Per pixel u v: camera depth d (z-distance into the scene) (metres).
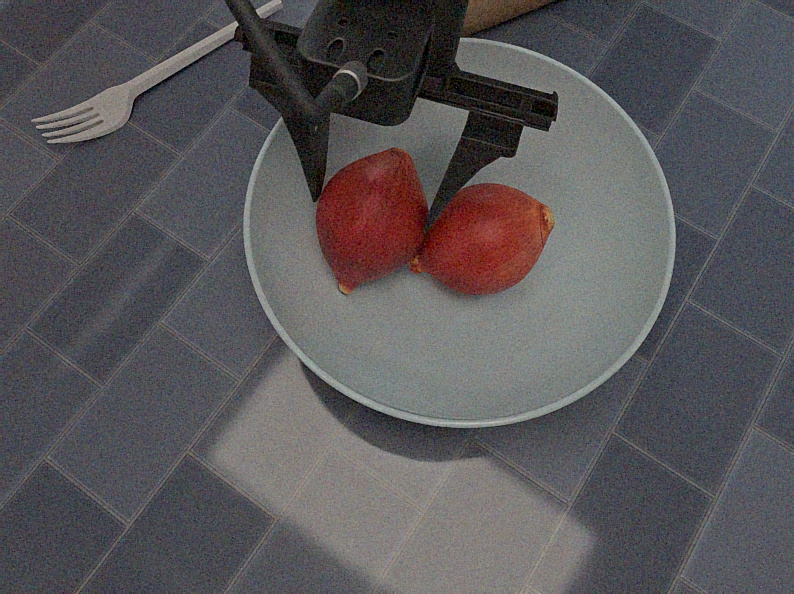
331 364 0.367
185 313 0.452
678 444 0.422
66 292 0.458
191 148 0.498
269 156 0.392
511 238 0.378
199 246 0.470
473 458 0.419
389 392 0.371
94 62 0.526
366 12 0.254
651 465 0.417
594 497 0.411
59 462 0.418
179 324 0.450
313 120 0.204
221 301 0.455
